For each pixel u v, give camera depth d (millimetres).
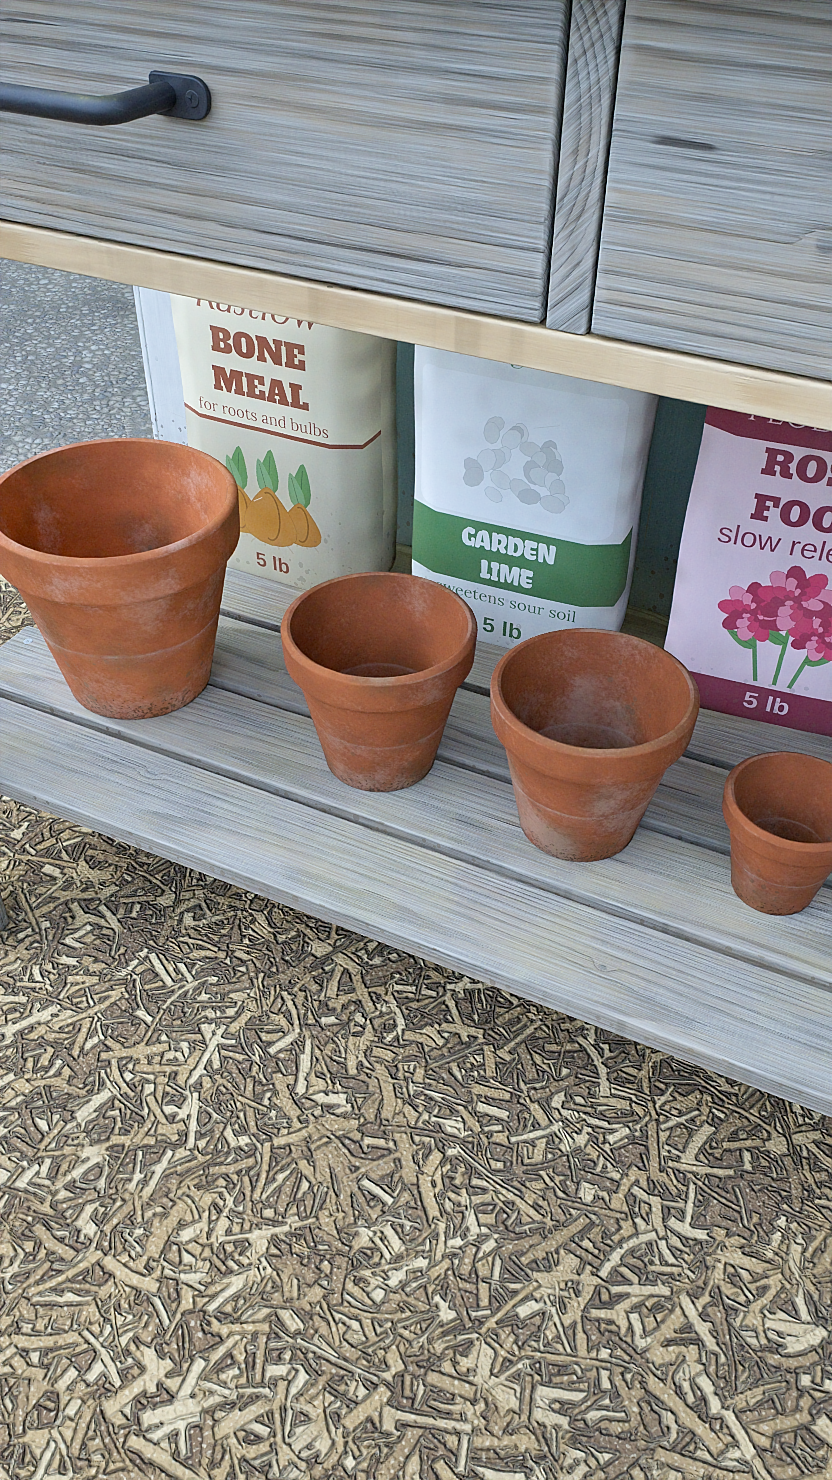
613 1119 1026
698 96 460
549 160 498
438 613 1022
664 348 530
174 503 1115
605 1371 874
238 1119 1023
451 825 1003
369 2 493
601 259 513
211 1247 940
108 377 2094
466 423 1053
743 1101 1040
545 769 883
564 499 1061
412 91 506
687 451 1197
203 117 551
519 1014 1106
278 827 1000
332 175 544
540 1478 822
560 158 497
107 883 1221
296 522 1208
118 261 623
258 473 1192
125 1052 1072
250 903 1203
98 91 570
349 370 1087
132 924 1181
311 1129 1017
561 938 914
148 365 1399
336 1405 855
